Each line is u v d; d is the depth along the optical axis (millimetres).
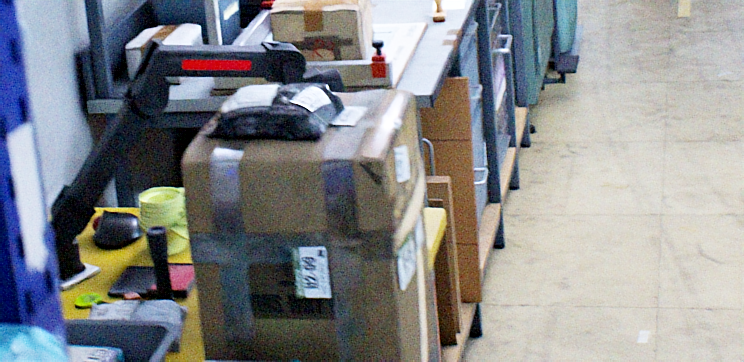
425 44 3666
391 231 2224
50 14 3419
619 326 4110
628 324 4115
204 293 2320
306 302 2273
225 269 2295
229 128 2327
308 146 2263
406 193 2305
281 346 2303
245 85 3459
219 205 2272
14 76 1315
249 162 2247
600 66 6097
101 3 3511
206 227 2287
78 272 2941
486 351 4061
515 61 5307
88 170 2891
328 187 2223
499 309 4274
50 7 3421
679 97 5677
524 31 5385
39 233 1351
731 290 4231
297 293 2269
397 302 2249
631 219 4732
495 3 4865
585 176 5083
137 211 3217
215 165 2262
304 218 2242
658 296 4245
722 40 6234
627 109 5619
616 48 6285
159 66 2854
